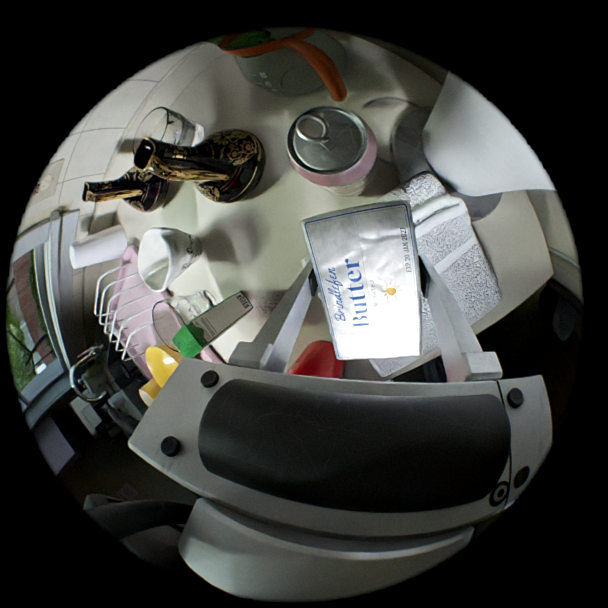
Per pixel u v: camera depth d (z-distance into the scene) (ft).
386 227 0.336
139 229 1.159
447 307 0.271
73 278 1.298
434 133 0.360
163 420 0.175
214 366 0.226
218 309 0.885
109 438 4.261
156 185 0.862
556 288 0.595
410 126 0.490
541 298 2.306
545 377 1.856
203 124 0.746
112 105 0.378
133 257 1.266
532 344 2.632
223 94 0.643
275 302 1.023
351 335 0.467
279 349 0.297
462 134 0.239
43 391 1.911
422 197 0.517
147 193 0.858
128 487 4.499
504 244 0.555
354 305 0.430
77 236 1.026
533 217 0.427
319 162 0.399
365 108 0.540
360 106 0.542
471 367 0.176
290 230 0.859
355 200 0.726
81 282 1.454
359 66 0.426
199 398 0.193
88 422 2.352
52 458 1.338
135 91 0.414
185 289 1.201
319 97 0.567
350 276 0.404
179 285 1.208
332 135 0.359
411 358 0.745
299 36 0.199
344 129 0.347
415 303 0.382
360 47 0.338
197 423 0.170
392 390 0.165
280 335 0.299
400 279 0.371
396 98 0.471
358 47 0.342
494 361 0.170
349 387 0.178
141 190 0.820
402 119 0.488
